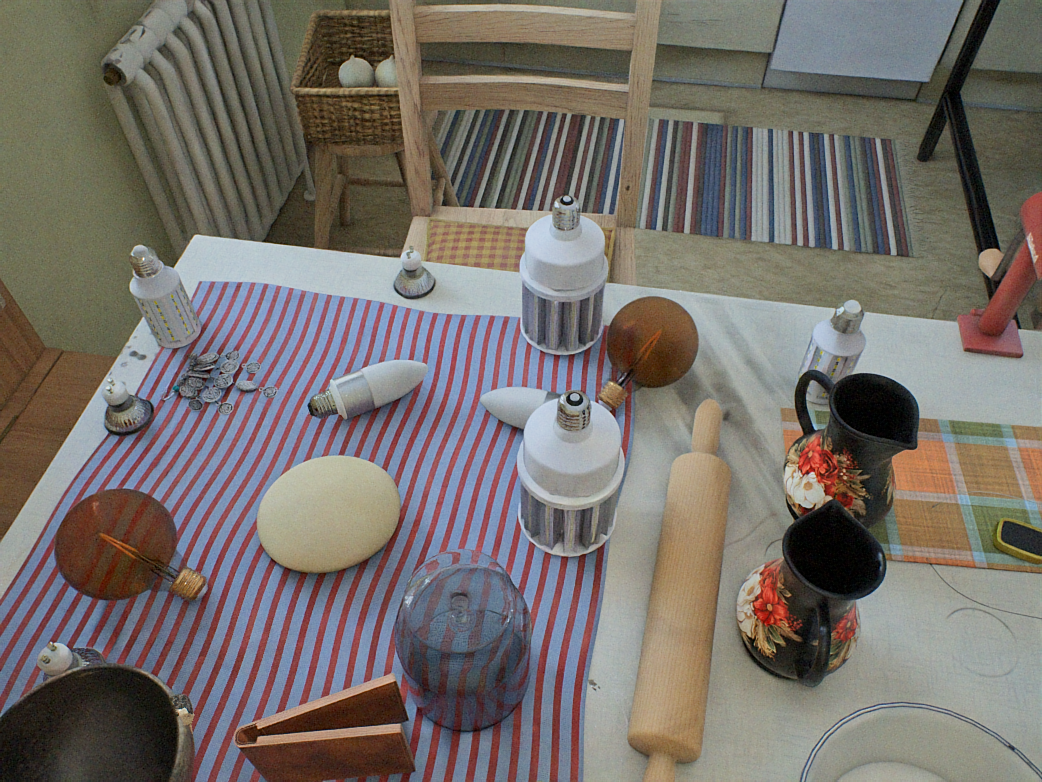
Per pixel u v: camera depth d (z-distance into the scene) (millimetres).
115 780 653
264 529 761
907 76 2440
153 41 1467
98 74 1495
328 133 1671
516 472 834
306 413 882
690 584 699
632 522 799
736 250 2163
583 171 2361
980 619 738
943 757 645
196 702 696
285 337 949
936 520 797
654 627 686
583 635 729
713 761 666
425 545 785
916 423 681
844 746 634
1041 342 939
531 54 2666
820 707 691
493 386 903
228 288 998
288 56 2235
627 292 992
